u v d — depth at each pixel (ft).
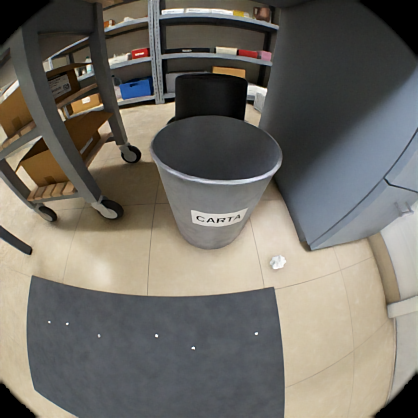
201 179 0.664
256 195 0.860
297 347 0.934
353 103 0.574
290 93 1.254
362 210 0.708
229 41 3.052
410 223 0.810
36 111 0.455
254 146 1.135
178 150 1.218
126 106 4.152
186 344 0.994
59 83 0.696
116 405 0.503
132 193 1.889
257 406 0.590
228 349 0.973
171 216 1.712
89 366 0.713
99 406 0.432
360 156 0.663
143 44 2.872
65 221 1.603
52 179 1.136
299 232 1.578
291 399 0.584
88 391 0.519
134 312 1.117
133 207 1.765
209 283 1.324
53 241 1.422
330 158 0.963
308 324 1.055
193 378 0.806
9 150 0.566
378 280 1.188
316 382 0.647
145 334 1.014
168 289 1.276
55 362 0.596
